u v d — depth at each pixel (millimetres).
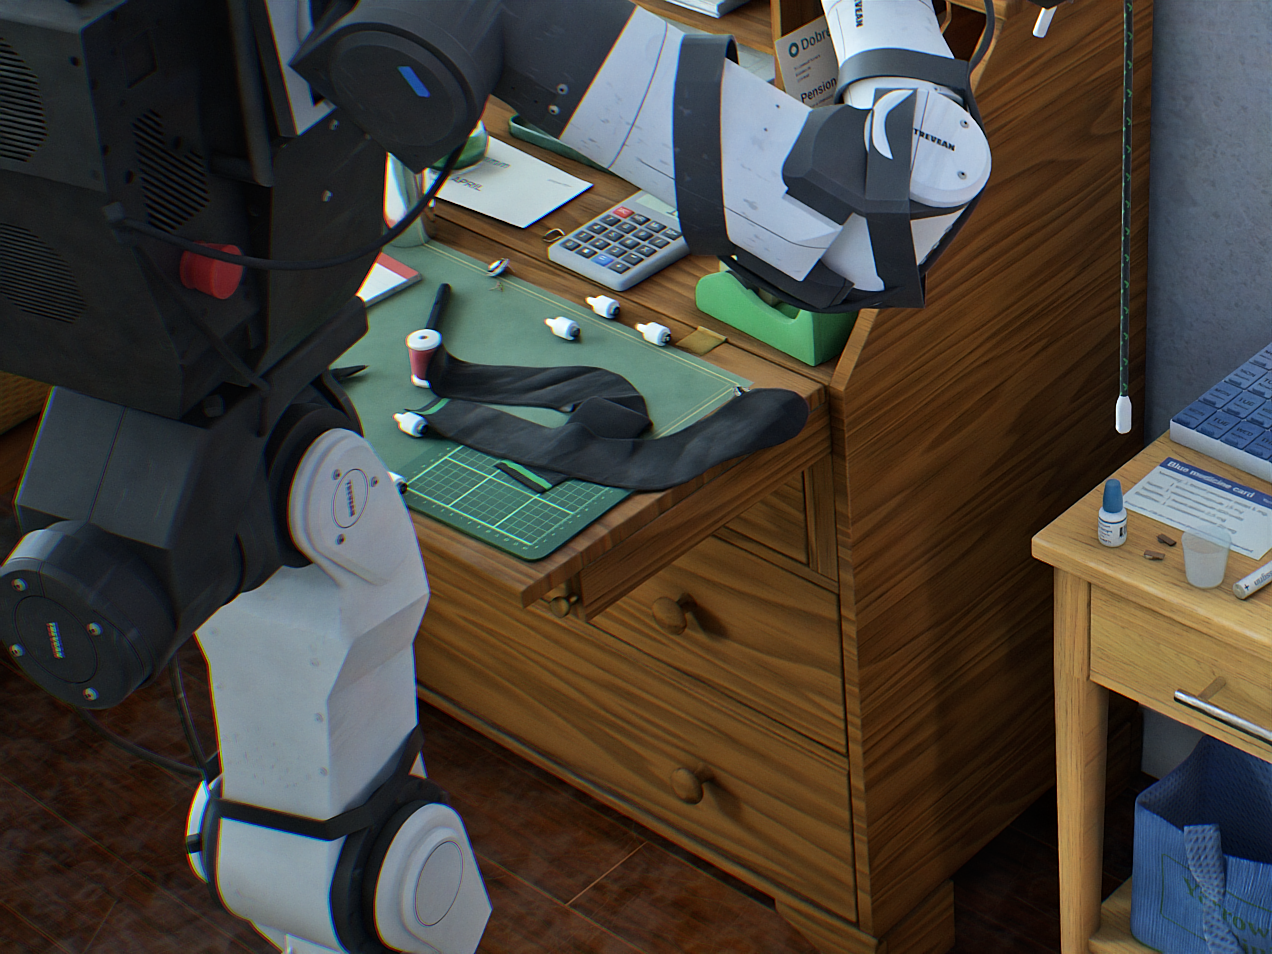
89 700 1718
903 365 2456
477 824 3006
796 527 2517
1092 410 2757
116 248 1550
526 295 2517
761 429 2343
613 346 2448
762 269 1656
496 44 1552
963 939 2878
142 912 2870
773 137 1598
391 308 2495
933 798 2748
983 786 2823
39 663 1719
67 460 1727
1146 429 2890
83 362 1654
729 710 2711
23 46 1484
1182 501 2506
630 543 2248
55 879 2906
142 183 1543
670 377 2408
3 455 3240
